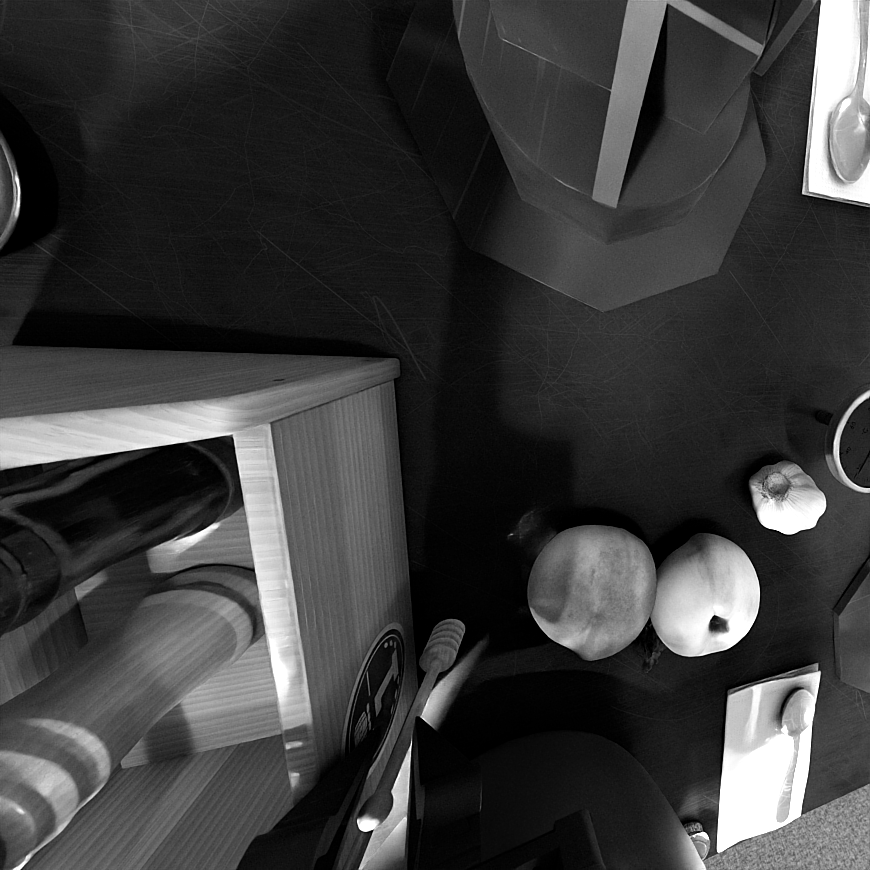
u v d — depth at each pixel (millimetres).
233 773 211
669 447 291
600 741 286
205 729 218
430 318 225
